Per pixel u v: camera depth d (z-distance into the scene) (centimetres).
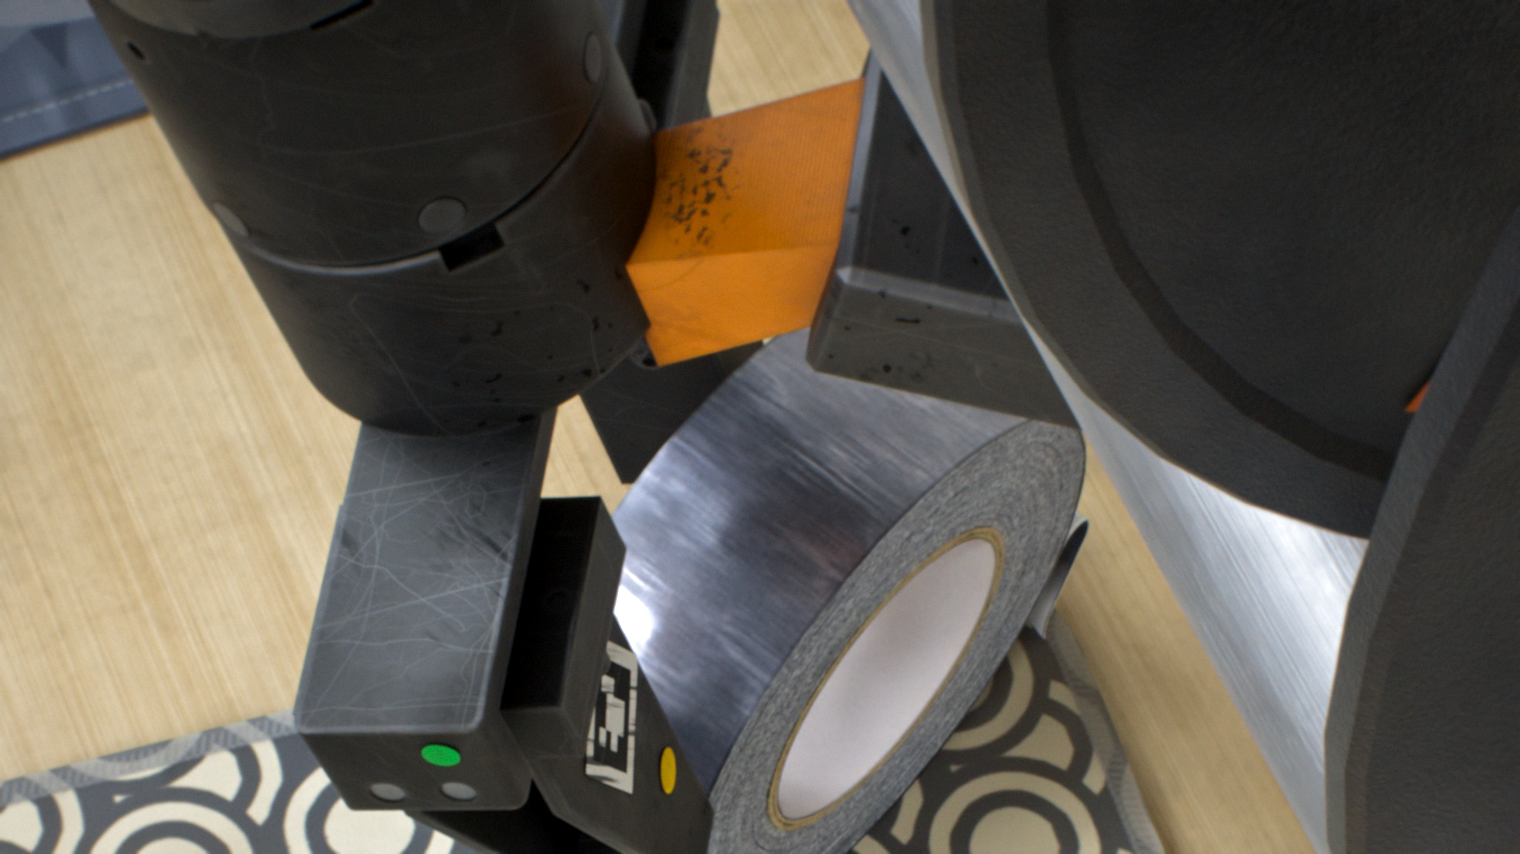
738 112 52.8
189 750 69.3
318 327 51.9
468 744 51.0
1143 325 20.0
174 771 69.1
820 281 51.5
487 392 52.4
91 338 73.8
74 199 75.2
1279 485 22.1
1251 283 20.3
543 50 48.9
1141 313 19.9
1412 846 16.3
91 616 71.0
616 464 63.9
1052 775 69.4
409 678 51.4
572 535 53.3
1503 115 19.9
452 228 49.7
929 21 17.3
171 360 73.6
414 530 52.6
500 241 50.5
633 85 57.2
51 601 71.1
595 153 50.8
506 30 48.1
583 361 52.7
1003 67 17.6
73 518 71.9
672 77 57.0
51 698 70.2
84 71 76.4
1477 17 19.0
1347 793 15.7
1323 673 24.1
